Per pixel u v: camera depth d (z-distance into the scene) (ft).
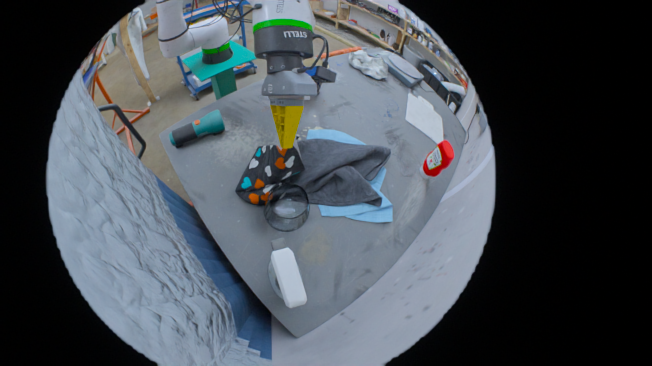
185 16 3.680
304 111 1.975
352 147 1.660
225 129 1.895
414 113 2.010
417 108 2.056
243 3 3.650
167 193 1.510
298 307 1.275
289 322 1.221
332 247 1.459
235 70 5.844
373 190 1.529
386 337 0.506
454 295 0.301
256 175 1.572
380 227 1.504
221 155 1.782
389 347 0.384
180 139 1.701
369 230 1.500
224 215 1.571
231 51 2.731
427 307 0.468
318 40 7.749
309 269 1.398
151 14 7.897
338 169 1.551
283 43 0.856
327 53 1.073
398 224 1.505
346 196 1.567
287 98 1.076
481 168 0.835
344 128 1.893
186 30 1.824
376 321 0.750
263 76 6.429
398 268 1.233
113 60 9.258
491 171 0.532
